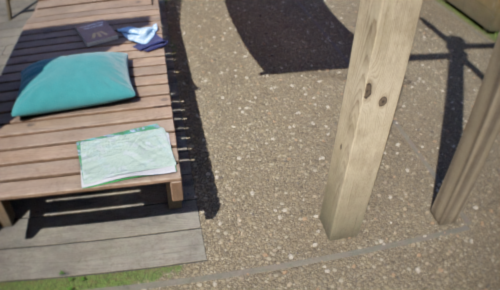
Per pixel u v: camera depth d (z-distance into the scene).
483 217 1.410
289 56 2.274
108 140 1.183
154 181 1.078
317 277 1.235
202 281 1.220
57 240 1.306
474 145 1.170
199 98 1.949
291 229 1.377
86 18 1.856
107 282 1.203
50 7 1.938
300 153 1.668
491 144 1.174
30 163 1.127
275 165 1.612
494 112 1.092
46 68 1.322
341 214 1.264
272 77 2.102
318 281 1.225
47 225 1.351
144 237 1.332
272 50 2.323
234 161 1.621
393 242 1.334
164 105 1.336
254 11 2.742
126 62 1.443
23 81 1.319
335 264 1.271
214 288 1.203
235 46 2.351
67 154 1.143
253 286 1.210
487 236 1.342
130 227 1.362
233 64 2.195
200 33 2.474
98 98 1.280
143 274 1.231
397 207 1.452
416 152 1.681
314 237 1.352
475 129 1.159
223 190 1.508
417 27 2.647
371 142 1.102
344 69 2.182
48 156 1.135
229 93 1.985
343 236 1.338
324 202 1.345
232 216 1.416
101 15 1.879
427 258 1.282
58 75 1.285
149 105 1.329
